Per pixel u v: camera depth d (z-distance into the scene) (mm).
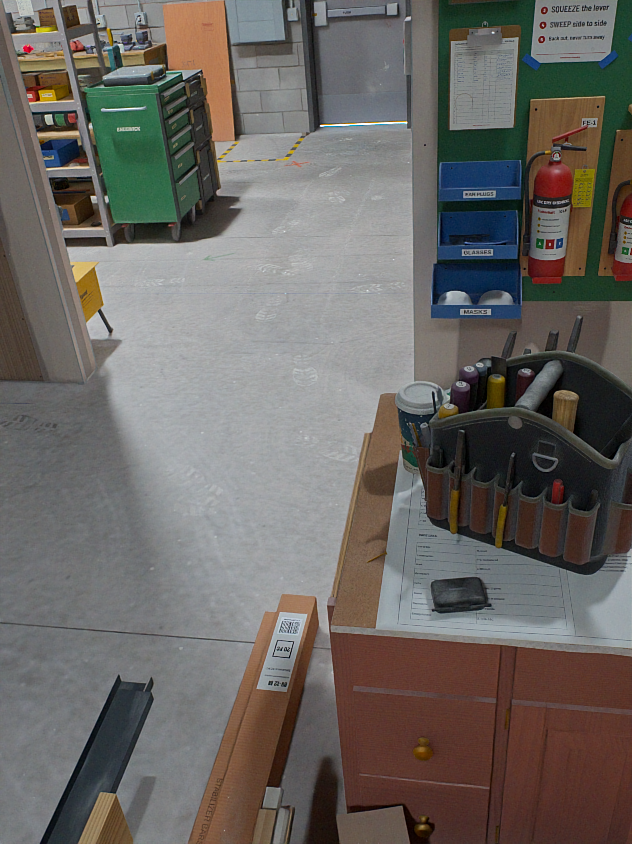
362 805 1492
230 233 5263
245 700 1985
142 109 4671
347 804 1532
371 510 1403
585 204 2751
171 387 3508
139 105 4700
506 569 1248
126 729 1957
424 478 1319
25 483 2956
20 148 3022
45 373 3594
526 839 1466
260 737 1822
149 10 7336
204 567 2489
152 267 4821
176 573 2475
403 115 7681
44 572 2524
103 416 3335
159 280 4628
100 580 2473
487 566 1257
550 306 3023
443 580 1202
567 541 1153
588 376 1253
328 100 7718
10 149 3030
